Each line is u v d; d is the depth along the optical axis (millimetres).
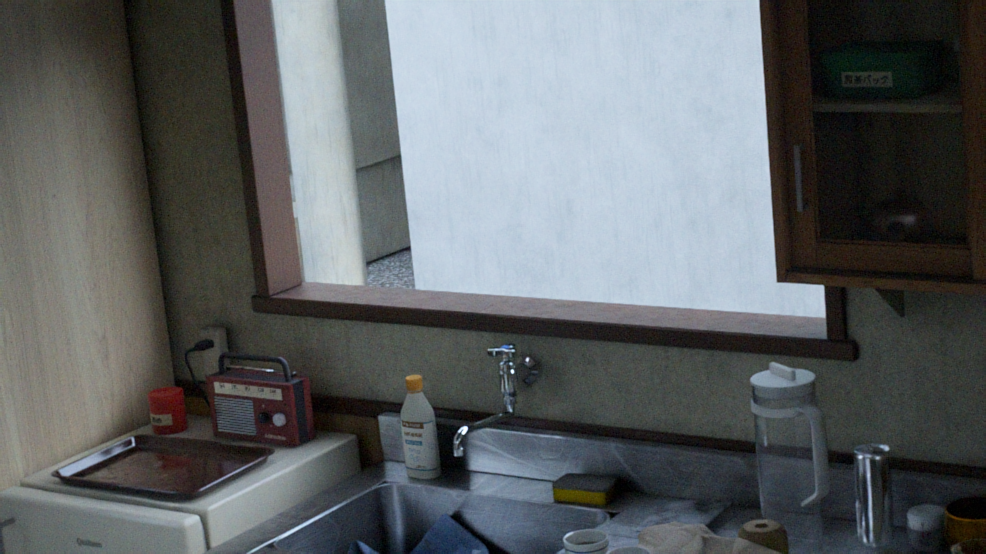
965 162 2835
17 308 3826
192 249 4090
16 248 3816
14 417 3835
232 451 3823
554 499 3565
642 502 3516
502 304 3754
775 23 2937
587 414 3634
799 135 2965
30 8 3814
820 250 2992
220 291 4074
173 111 4027
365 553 3621
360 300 3891
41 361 3884
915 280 2891
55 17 3867
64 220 3914
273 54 3963
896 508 3282
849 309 3287
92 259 3981
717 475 3461
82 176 3947
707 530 3294
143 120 4079
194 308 4127
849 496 3326
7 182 3789
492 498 3624
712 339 3436
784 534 3132
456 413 3795
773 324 3437
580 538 3212
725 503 3413
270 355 4039
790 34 2934
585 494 3527
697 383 3487
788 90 2958
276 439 3866
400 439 3846
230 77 3908
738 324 3459
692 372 3487
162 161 4077
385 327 3852
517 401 3633
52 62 3867
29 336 3855
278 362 3840
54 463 3926
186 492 3577
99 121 3977
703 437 3500
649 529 3319
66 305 3930
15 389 3833
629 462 3559
